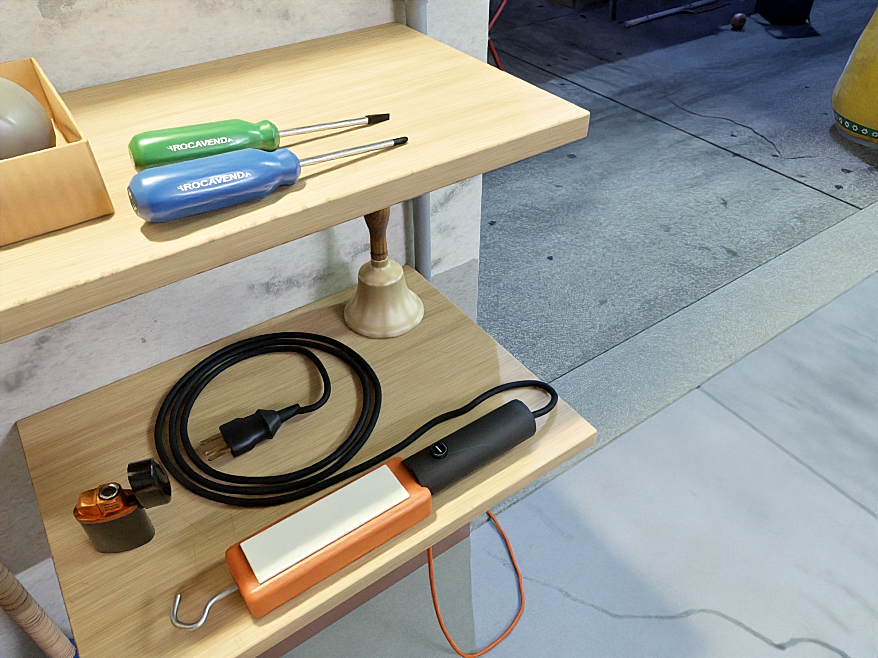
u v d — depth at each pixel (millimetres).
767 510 1255
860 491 1285
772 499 1273
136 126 414
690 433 1398
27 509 631
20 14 422
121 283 303
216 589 455
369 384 602
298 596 451
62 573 465
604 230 1993
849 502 1267
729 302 1719
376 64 493
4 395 555
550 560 1181
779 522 1235
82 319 559
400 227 711
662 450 1364
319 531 452
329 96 448
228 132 360
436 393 593
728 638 1075
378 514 463
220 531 489
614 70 2991
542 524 1236
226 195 324
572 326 1661
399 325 650
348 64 494
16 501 619
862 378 1516
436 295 700
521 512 1256
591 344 1610
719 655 1055
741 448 1367
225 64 496
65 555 476
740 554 1187
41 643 624
